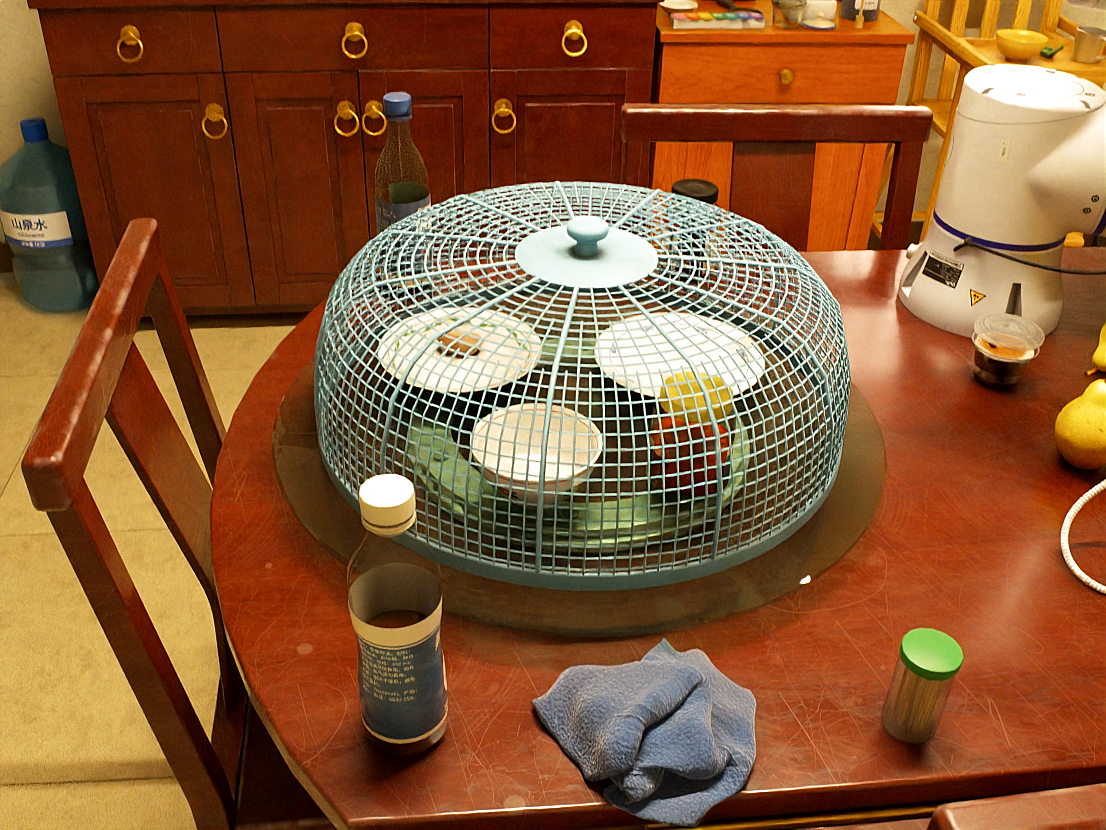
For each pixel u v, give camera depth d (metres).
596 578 0.849
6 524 2.117
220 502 0.996
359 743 0.773
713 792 0.734
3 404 2.468
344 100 2.424
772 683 0.829
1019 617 0.893
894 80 2.583
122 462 2.295
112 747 1.678
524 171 2.571
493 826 0.734
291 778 1.111
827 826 0.761
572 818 0.737
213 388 2.543
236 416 1.113
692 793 0.733
